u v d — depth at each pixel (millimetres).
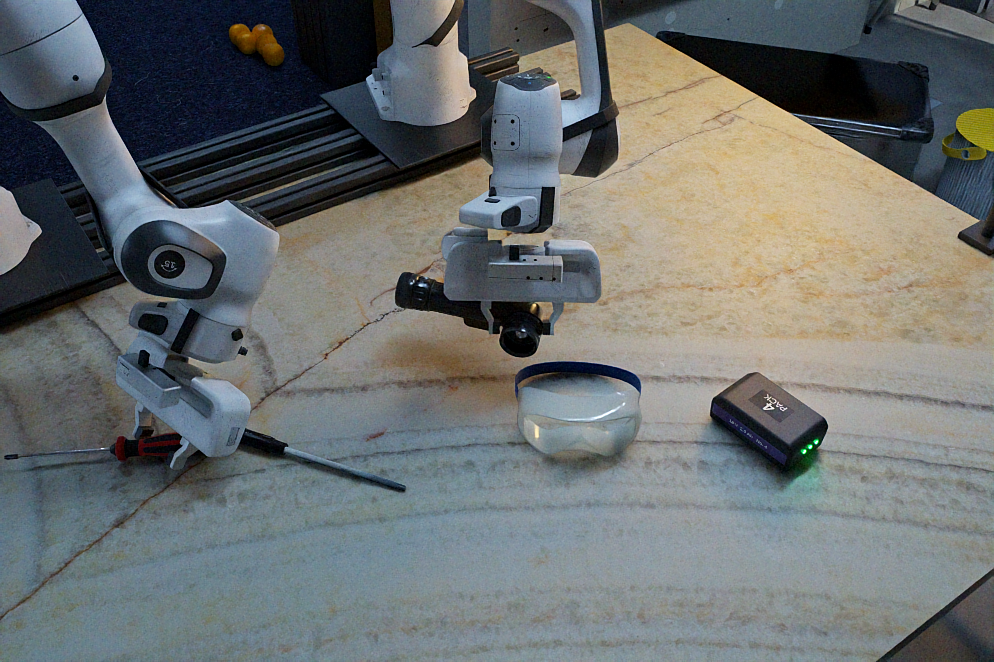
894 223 1574
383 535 1118
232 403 1127
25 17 906
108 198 1129
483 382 1301
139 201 1113
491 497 1159
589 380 1305
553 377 1309
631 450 1215
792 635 1027
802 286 1454
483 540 1114
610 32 2079
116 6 3971
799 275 1473
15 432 1231
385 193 1628
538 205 1170
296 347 1350
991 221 1508
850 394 1289
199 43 3731
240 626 1031
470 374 1312
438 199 1616
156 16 3904
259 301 1421
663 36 2998
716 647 1016
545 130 1149
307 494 1161
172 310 1134
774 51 2945
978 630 1898
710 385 1300
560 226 1562
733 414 1210
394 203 1607
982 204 2838
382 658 1005
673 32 3011
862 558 1099
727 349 1352
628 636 1025
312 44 3478
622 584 1072
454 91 1692
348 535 1118
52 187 1554
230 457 1203
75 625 1031
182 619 1037
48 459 1199
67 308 1407
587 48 1214
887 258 1505
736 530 1126
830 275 1474
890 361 1336
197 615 1040
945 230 1560
